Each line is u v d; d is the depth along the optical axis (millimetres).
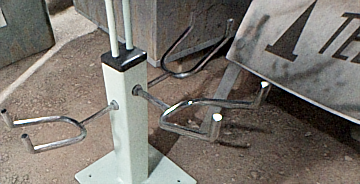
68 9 1372
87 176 651
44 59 1078
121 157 544
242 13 667
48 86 945
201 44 696
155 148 657
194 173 587
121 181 615
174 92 765
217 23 664
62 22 1278
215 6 628
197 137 283
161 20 612
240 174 555
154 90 791
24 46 1089
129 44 374
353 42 345
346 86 356
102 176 640
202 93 734
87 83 896
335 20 356
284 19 404
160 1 578
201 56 750
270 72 438
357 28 341
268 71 440
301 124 589
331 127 566
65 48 1094
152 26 633
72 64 999
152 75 839
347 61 352
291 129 588
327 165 516
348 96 356
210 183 562
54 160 719
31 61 1096
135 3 653
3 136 836
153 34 643
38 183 686
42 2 988
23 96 946
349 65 351
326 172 508
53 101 881
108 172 643
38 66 1054
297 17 389
